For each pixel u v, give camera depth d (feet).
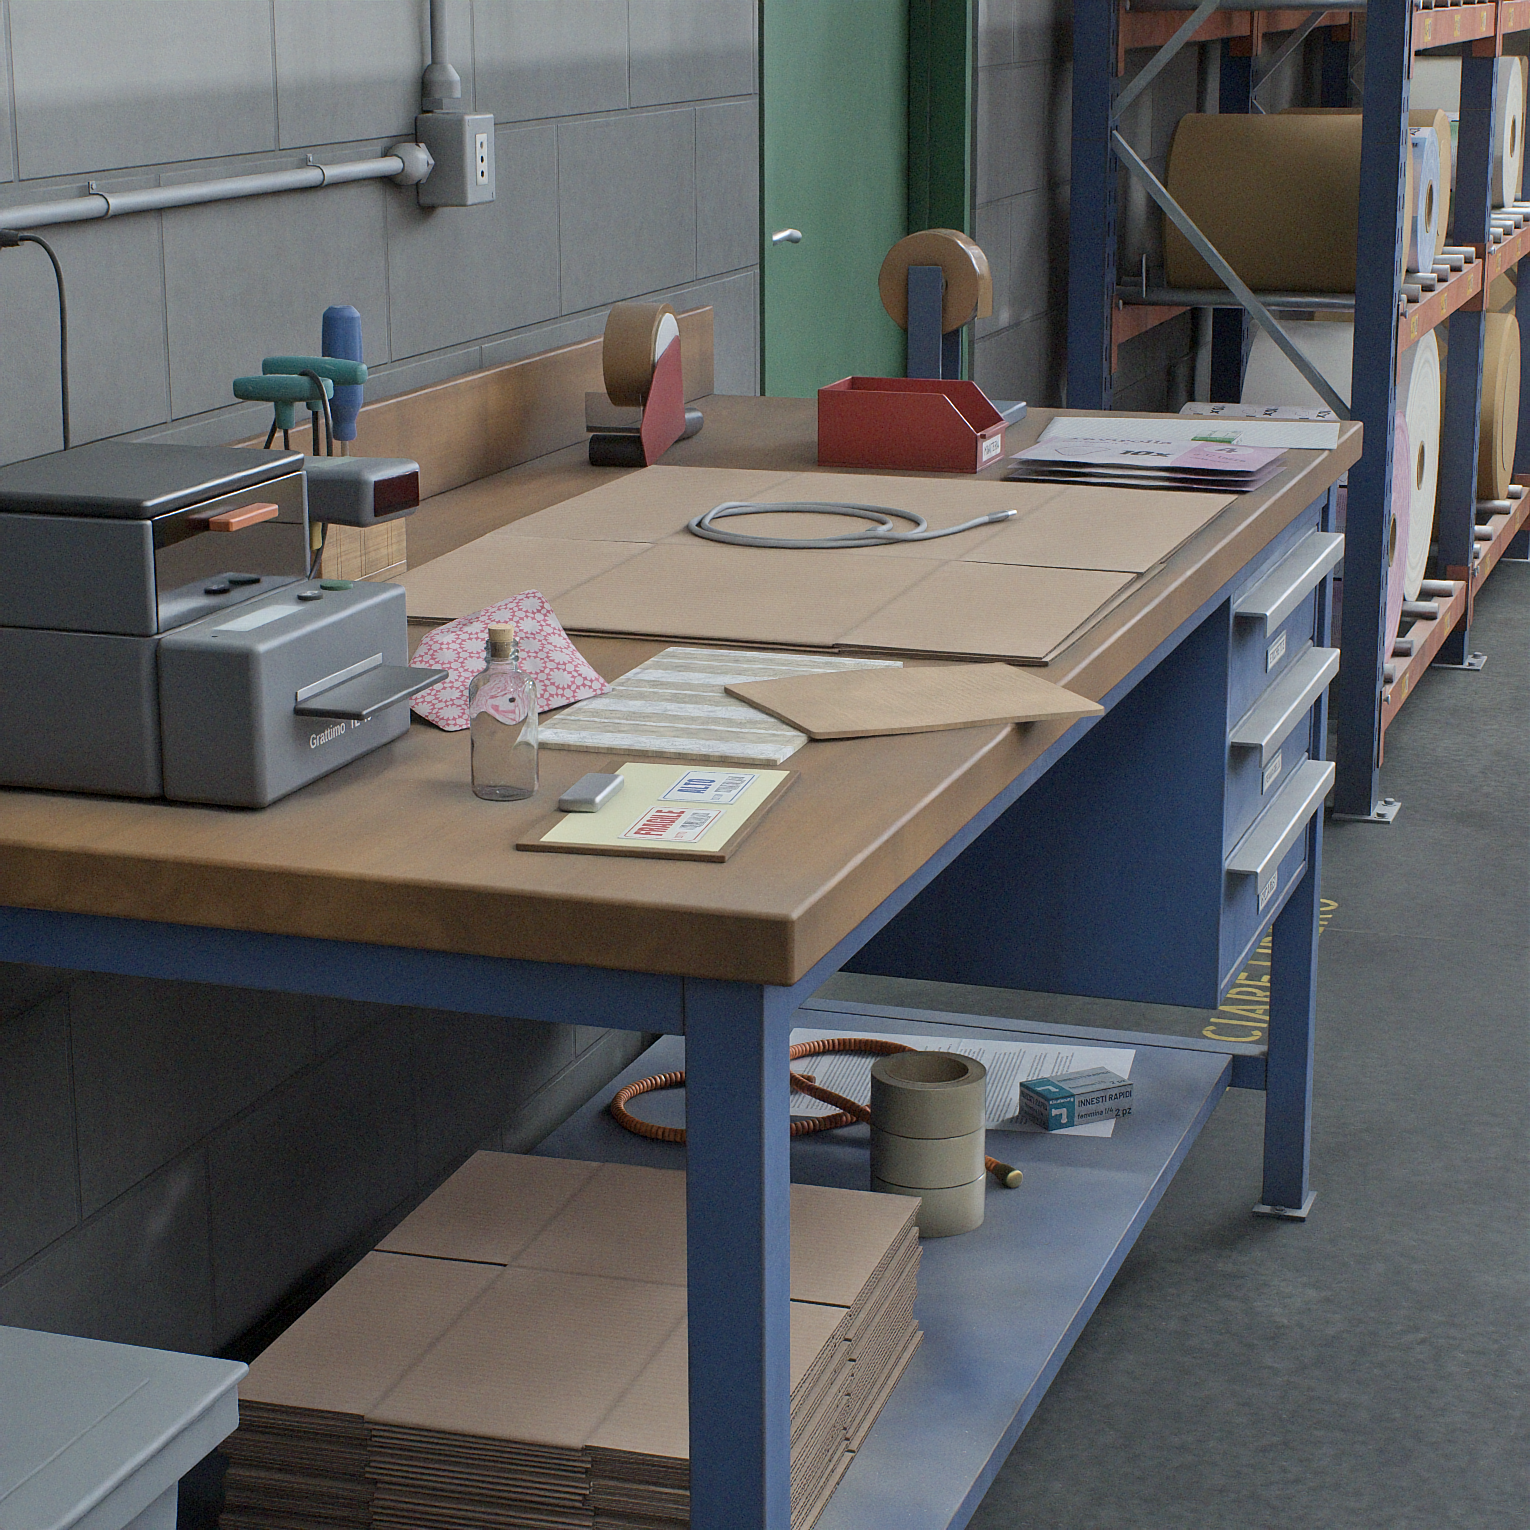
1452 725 19.005
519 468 10.085
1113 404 18.613
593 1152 10.608
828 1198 9.029
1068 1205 10.139
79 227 7.750
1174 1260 11.196
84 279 7.790
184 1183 8.624
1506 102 22.349
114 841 5.810
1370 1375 10.280
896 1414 8.685
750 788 6.100
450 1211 8.946
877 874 5.798
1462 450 20.216
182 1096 8.576
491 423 9.907
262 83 8.568
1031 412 11.292
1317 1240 11.366
